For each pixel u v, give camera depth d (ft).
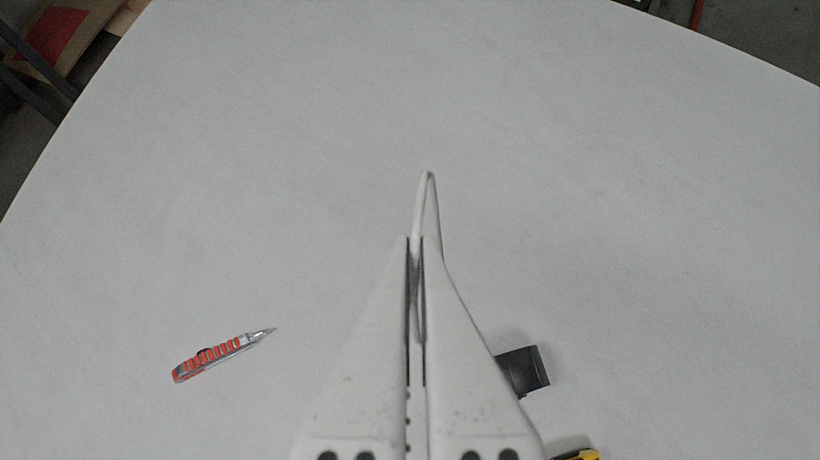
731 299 2.144
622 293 2.195
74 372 2.227
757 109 2.462
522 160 2.443
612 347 2.120
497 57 2.657
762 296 2.135
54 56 5.732
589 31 2.685
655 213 2.308
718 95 2.503
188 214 2.470
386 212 2.399
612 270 2.233
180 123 2.663
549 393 2.076
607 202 2.342
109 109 2.747
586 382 2.079
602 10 2.732
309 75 2.700
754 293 2.143
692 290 2.173
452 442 0.361
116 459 2.076
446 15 2.779
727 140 2.411
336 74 2.689
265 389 2.157
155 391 2.178
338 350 2.197
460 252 2.310
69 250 2.454
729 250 2.221
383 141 2.528
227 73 2.753
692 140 2.423
